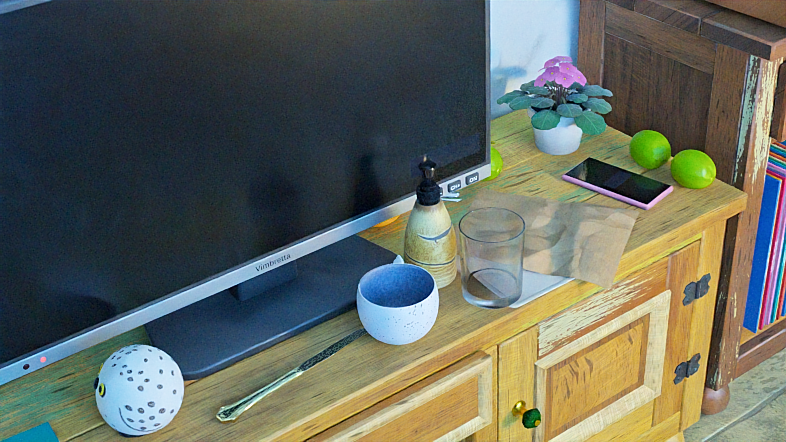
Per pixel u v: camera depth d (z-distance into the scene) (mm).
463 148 1527
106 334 1302
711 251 1672
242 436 1241
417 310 1311
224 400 1294
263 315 1403
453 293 1449
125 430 1217
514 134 1811
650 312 1655
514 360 1490
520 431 1569
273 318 1396
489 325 1391
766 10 1588
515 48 1856
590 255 1483
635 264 1523
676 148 1809
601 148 1758
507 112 1909
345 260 1498
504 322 1403
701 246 1653
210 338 1368
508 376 1497
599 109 1687
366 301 1319
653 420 1782
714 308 1860
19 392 1325
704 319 1744
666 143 1665
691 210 1590
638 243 1526
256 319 1396
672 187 1631
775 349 1999
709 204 1601
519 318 1418
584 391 1626
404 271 1387
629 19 1786
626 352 1650
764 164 1716
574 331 1546
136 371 1201
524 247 1509
